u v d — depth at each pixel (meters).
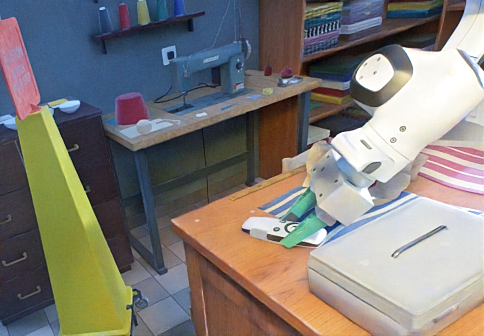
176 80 1.894
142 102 1.919
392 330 0.493
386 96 0.575
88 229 1.459
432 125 0.540
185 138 2.476
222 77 2.043
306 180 0.860
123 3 1.888
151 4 2.023
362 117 2.789
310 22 2.131
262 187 0.923
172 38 2.152
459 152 0.901
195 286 0.916
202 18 2.177
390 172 0.594
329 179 0.636
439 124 0.538
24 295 1.947
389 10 2.687
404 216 0.601
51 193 1.359
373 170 0.578
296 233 0.684
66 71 1.986
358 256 0.545
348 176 0.621
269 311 0.663
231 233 0.792
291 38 2.176
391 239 0.562
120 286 1.756
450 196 0.767
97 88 2.093
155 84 2.227
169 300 1.975
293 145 2.475
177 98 2.179
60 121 1.659
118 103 1.908
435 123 0.537
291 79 2.046
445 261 0.508
